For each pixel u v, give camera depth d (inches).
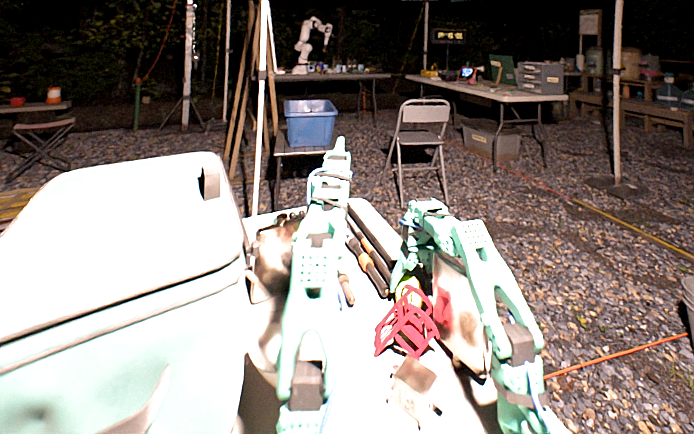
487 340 24.28
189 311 18.90
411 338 25.59
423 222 26.93
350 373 24.68
